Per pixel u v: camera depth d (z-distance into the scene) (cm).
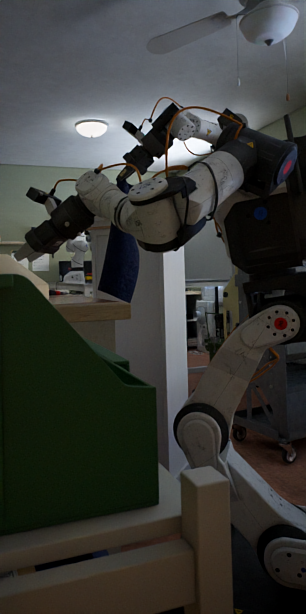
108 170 617.9
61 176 597.1
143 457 41.4
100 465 40.1
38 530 38.1
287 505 116.6
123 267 146.3
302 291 107.6
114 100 375.3
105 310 102.5
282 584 105.9
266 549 107.4
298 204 104.8
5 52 290.7
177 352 202.4
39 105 381.9
